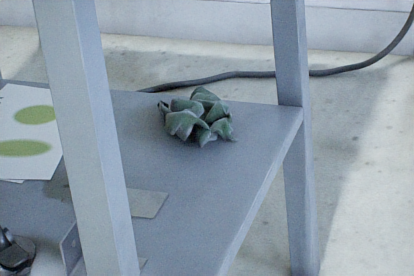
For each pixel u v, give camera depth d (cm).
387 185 185.3
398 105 204.8
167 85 217.1
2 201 139.9
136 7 233.6
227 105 148.5
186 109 146.4
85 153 92.7
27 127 153.2
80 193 95.3
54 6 85.8
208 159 142.9
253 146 144.3
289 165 157.1
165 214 134.3
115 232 96.7
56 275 127.0
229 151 143.9
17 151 148.5
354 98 208.3
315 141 198.0
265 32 226.6
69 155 93.4
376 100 207.0
